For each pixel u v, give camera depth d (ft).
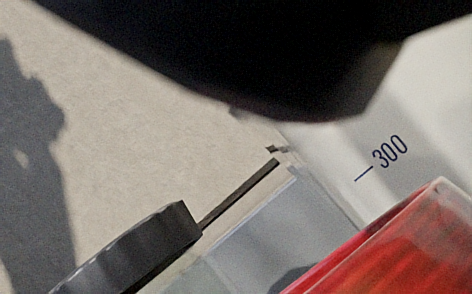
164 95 2.187
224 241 1.908
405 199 1.044
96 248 2.380
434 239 0.807
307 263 1.842
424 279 0.778
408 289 0.767
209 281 1.947
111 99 2.250
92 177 2.330
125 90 2.227
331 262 1.141
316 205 1.802
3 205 2.472
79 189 2.356
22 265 2.497
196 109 2.161
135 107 2.228
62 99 2.309
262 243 1.873
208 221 2.236
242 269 1.907
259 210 1.857
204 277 1.950
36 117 2.355
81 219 2.377
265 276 1.889
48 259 2.454
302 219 1.822
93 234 2.373
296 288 1.164
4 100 2.384
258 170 2.135
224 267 1.924
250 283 1.907
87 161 2.324
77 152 2.330
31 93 2.343
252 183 2.161
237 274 1.915
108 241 2.359
